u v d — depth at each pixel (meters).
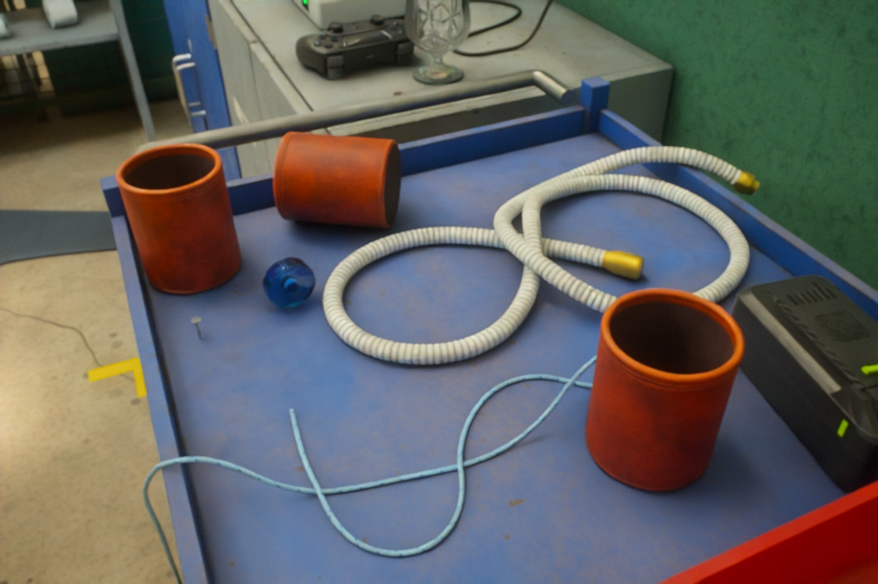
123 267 0.653
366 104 0.860
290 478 0.510
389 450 0.528
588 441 0.520
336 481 0.507
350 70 1.039
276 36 1.146
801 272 0.668
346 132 0.893
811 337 0.519
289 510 0.490
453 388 0.574
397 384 0.578
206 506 0.493
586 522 0.480
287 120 0.831
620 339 0.512
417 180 0.819
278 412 0.557
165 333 0.627
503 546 0.467
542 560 0.459
